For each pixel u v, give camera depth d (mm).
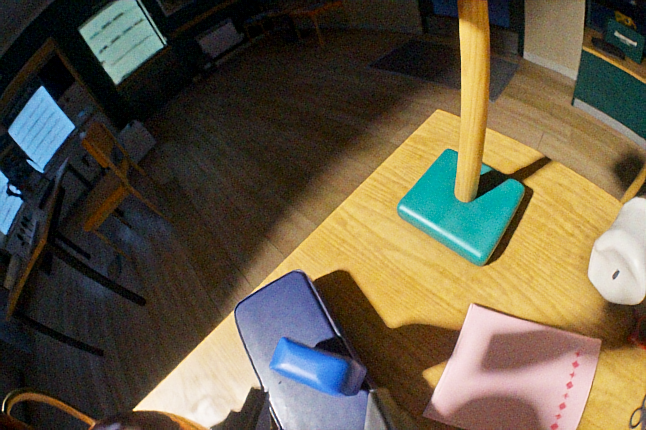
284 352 141
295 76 2256
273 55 2872
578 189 210
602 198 192
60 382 1113
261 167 1607
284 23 3477
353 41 2440
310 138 1623
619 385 94
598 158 923
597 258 149
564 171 227
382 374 189
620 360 106
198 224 1503
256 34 3600
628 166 814
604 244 133
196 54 3173
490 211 212
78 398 1002
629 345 107
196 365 234
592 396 105
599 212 187
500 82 1454
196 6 2708
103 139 1182
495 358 160
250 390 88
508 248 211
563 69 1318
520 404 130
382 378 187
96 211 1177
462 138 175
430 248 237
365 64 2027
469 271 213
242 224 1388
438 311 204
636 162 795
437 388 164
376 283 235
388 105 1600
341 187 1325
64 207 2450
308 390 164
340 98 1799
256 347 195
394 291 226
